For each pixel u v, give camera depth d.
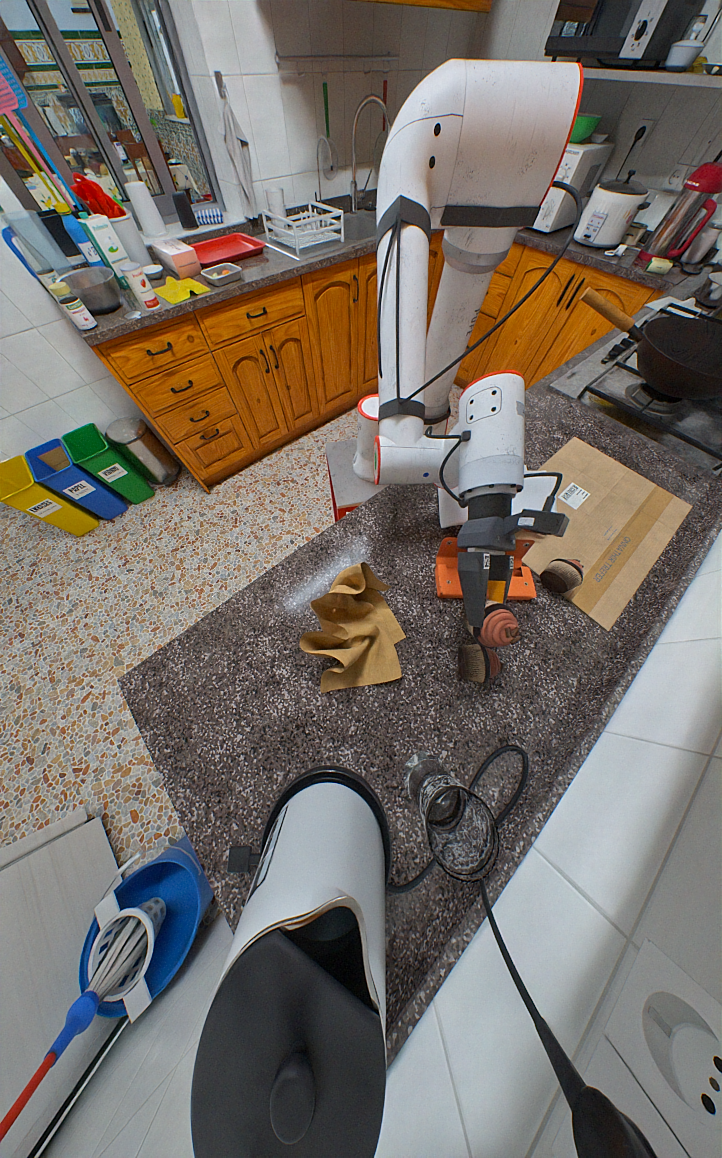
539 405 0.719
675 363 0.574
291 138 1.187
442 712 0.398
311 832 0.242
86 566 1.485
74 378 1.278
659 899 0.200
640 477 0.602
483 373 1.971
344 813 0.276
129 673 0.418
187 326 1.049
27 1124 0.510
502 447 0.281
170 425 1.267
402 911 0.306
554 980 0.207
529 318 1.561
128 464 1.547
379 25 1.114
